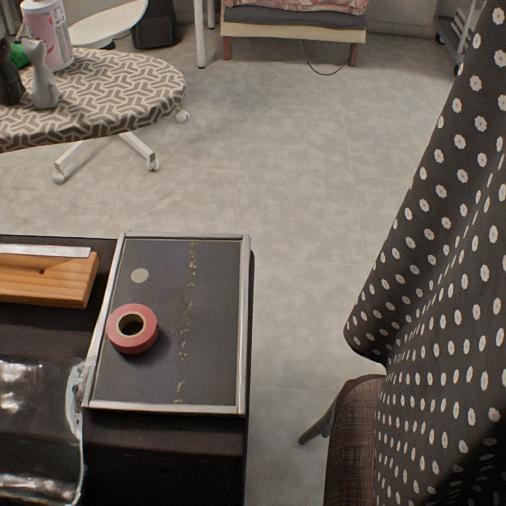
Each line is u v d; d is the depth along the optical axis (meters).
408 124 2.149
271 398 1.316
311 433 1.120
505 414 0.325
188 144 2.021
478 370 0.373
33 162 1.952
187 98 2.250
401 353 0.672
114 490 0.712
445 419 0.427
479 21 0.373
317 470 1.187
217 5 2.714
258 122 2.127
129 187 1.849
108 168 1.922
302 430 1.257
